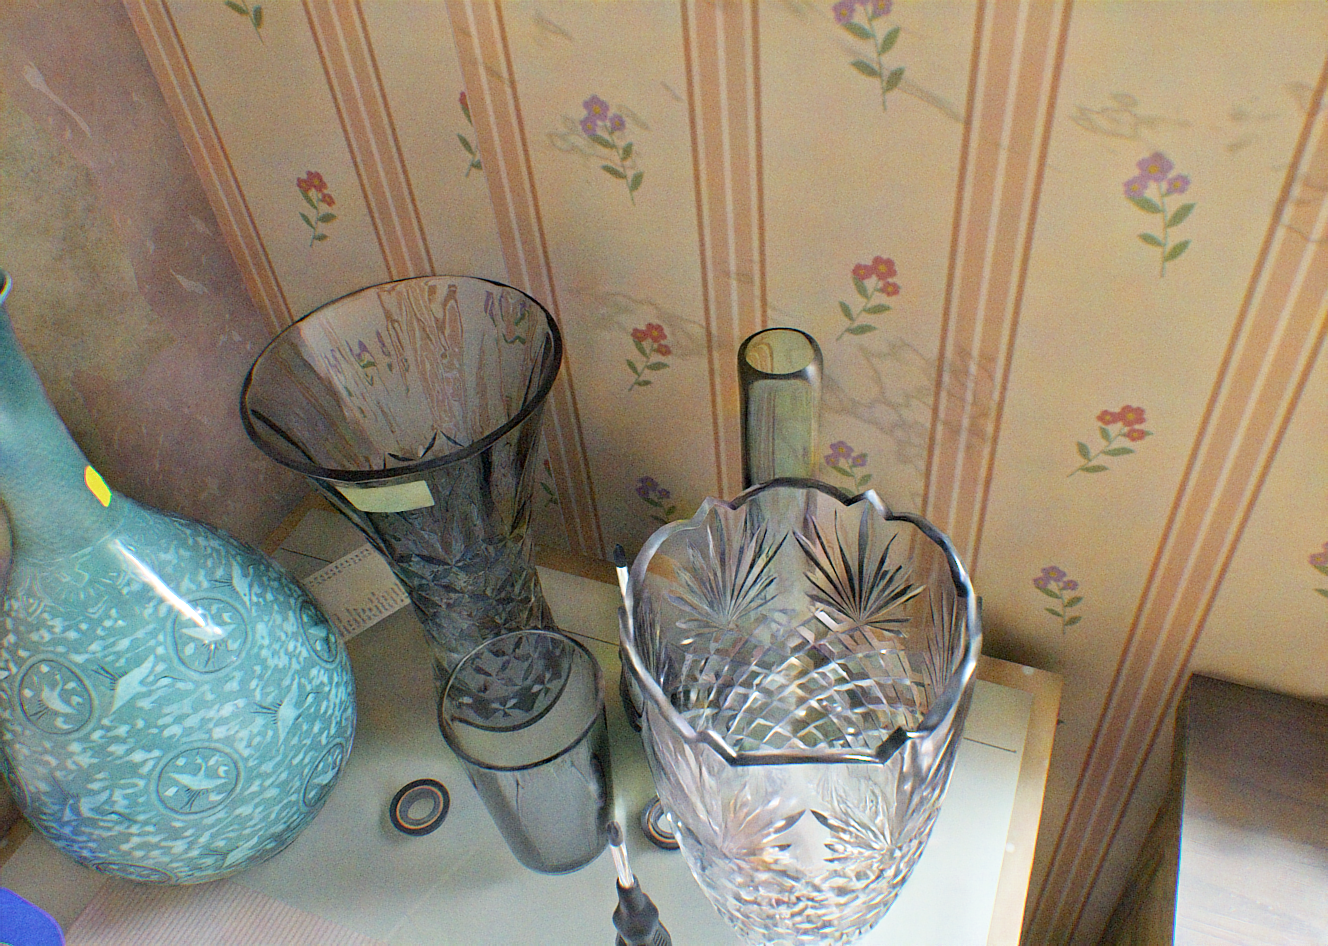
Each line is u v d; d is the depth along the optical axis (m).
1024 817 0.587
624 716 0.653
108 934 0.575
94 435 0.649
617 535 0.777
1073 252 0.497
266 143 0.640
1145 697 0.686
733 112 0.513
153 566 0.477
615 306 0.626
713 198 0.550
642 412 0.679
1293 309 0.477
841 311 0.569
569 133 0.556
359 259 0.679
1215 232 0.467
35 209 0.583
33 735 0.472
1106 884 0.852
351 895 0.584
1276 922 0.537
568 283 0.627
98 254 0.626
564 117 0.550
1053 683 0.647
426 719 0.662
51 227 0.595
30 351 0.598
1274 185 0.444
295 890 0.588
